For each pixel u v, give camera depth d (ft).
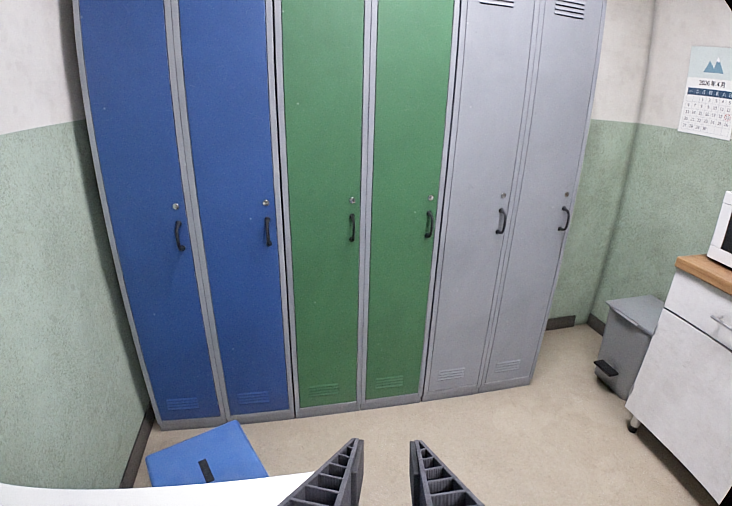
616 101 6.233
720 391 3.736
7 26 2.451
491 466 4.823
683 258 4.249
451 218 4.794
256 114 3.912
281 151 4.099
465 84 4.203
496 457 4.955
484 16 3.959
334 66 3.882
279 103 3.915
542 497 4.359
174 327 4.622
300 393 5.369
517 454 4.988
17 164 2.765
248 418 5.408
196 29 3.505
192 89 3.702
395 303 5.109
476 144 4.493
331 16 3.697
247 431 5.319
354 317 5.067
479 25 3.987
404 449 5.100
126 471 4.283
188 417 5.169
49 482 2.773
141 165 3.868
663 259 6.148
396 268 4.911
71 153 3.641
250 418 5.414
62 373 3.260
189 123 3.815
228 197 4.171
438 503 0.332
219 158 4.002
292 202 4.329
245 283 4.587
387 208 4.579
